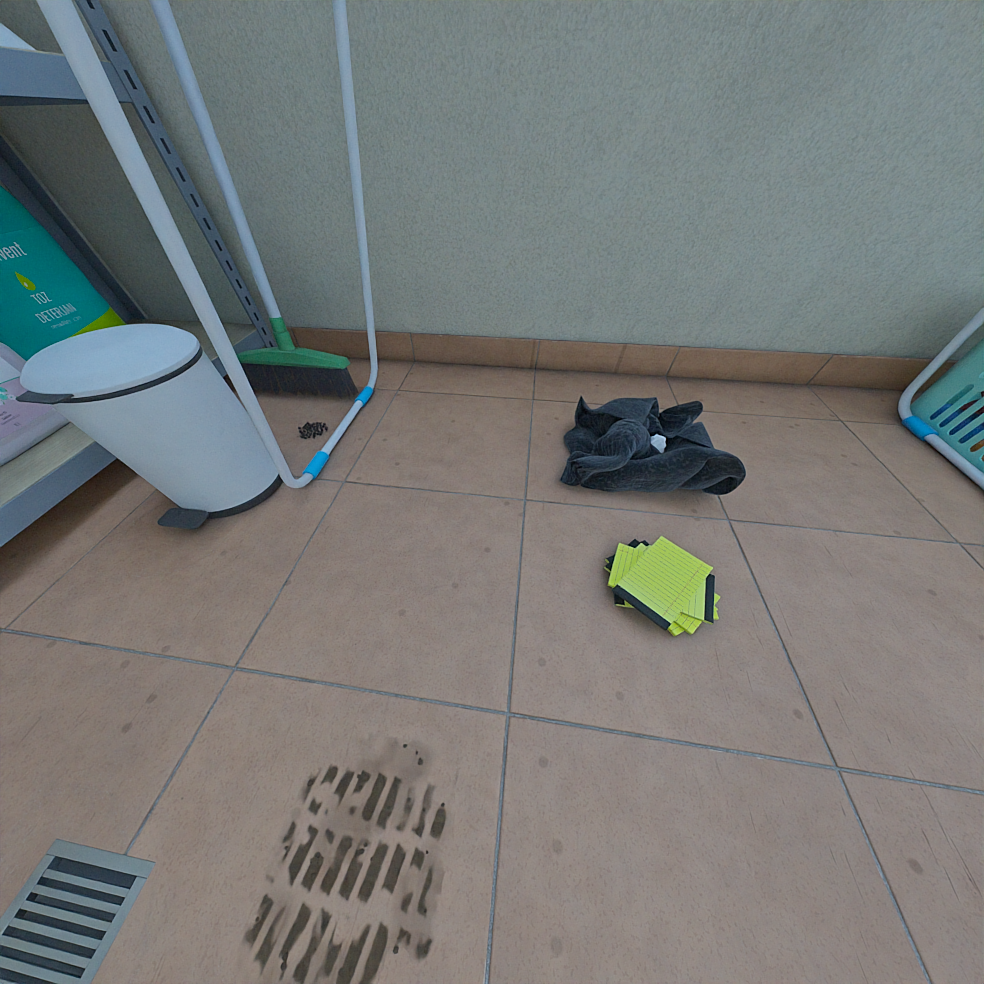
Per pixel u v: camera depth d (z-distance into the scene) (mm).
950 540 509
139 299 893
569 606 446
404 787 326
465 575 478
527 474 617
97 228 765
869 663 395
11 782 331
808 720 358
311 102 560
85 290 675
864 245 605
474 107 539
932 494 571
